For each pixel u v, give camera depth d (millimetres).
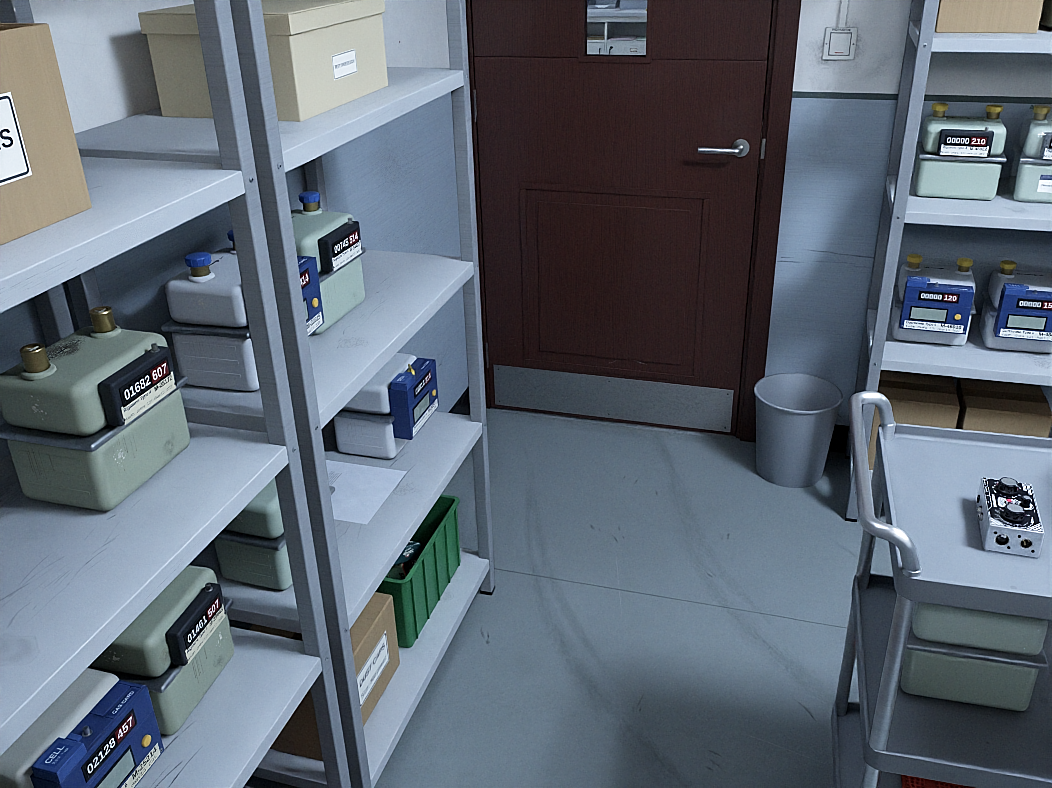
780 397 3091
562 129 2972
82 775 1194
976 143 2378
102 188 1166
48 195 1023
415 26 2685
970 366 2528
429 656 2185
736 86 2768
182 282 1518
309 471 1520
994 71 2562
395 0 2544
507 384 3442
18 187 983
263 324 1327
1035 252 2733
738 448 3211
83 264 977
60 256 945
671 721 2147
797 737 2098
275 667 1583
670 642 2376
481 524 2458
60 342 1308
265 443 1424
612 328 3219
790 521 2826
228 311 1509
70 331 1468
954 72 2590
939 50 2212
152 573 1148
